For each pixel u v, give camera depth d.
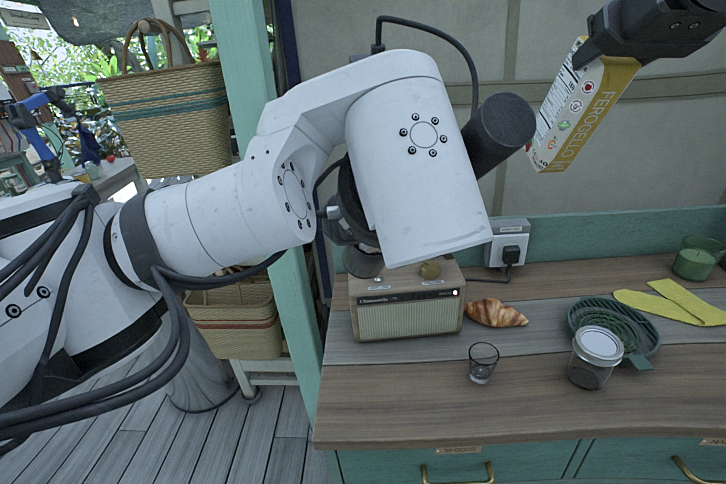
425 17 0.826
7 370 0.163
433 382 0.589
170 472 1.262
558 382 0.558
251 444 1.353
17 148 3.141
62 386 0.203
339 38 0.857
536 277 0.807
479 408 0.536
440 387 0.579
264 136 0.206
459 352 0.641
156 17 0.807
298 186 0.242
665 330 0.626
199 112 0.789
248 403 1.522
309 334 1.070
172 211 0.217
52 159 1.975
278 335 1.179
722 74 0.852
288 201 0.217
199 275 0.239
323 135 0.238
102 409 0.117
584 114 0.424
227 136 0.873
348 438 0.513
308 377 1.173
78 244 0.206
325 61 0.884
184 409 1.486
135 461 1.306
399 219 0.187
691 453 0.525
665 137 0.939
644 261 0.815
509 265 0.784
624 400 0.515
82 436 1.413
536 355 0.613
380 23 0.278
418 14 0.825
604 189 1.027
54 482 1.262
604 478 0.578
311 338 1.078
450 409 0.541
